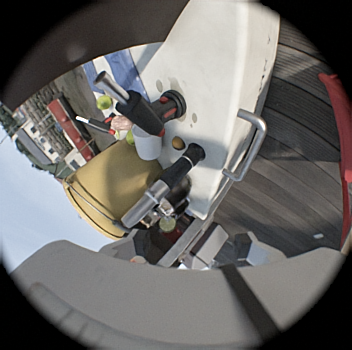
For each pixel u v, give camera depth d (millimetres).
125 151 345
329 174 369
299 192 587
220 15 55
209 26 70
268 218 972
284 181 642
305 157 458
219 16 57
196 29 79
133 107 112
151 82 176
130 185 328
